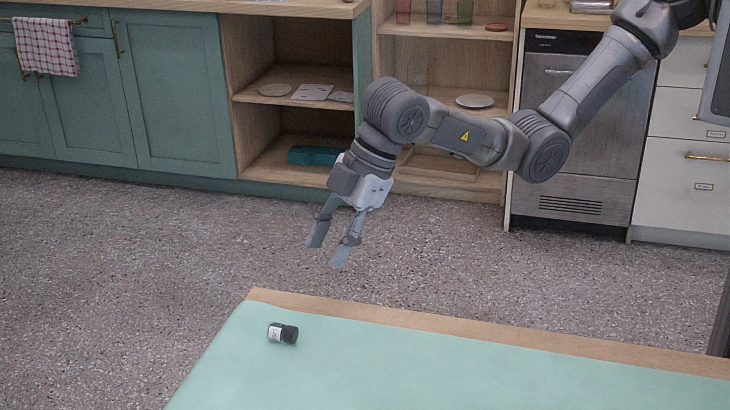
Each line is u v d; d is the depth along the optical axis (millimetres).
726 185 2646
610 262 2772
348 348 1037
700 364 994
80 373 2270
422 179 3240
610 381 966
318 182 3166
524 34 2585
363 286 2662
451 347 1034
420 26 2986
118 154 3349
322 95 3056
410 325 1082
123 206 3252
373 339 1054
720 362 997
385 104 903
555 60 2592
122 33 3035
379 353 1026
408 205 3209
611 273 2706
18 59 3192
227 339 1049
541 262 2781
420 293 2616
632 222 2816
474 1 3109
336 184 933
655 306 2520
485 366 997
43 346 2391
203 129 3164
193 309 2557
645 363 998
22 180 3510
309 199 3250
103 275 2760
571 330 2412
